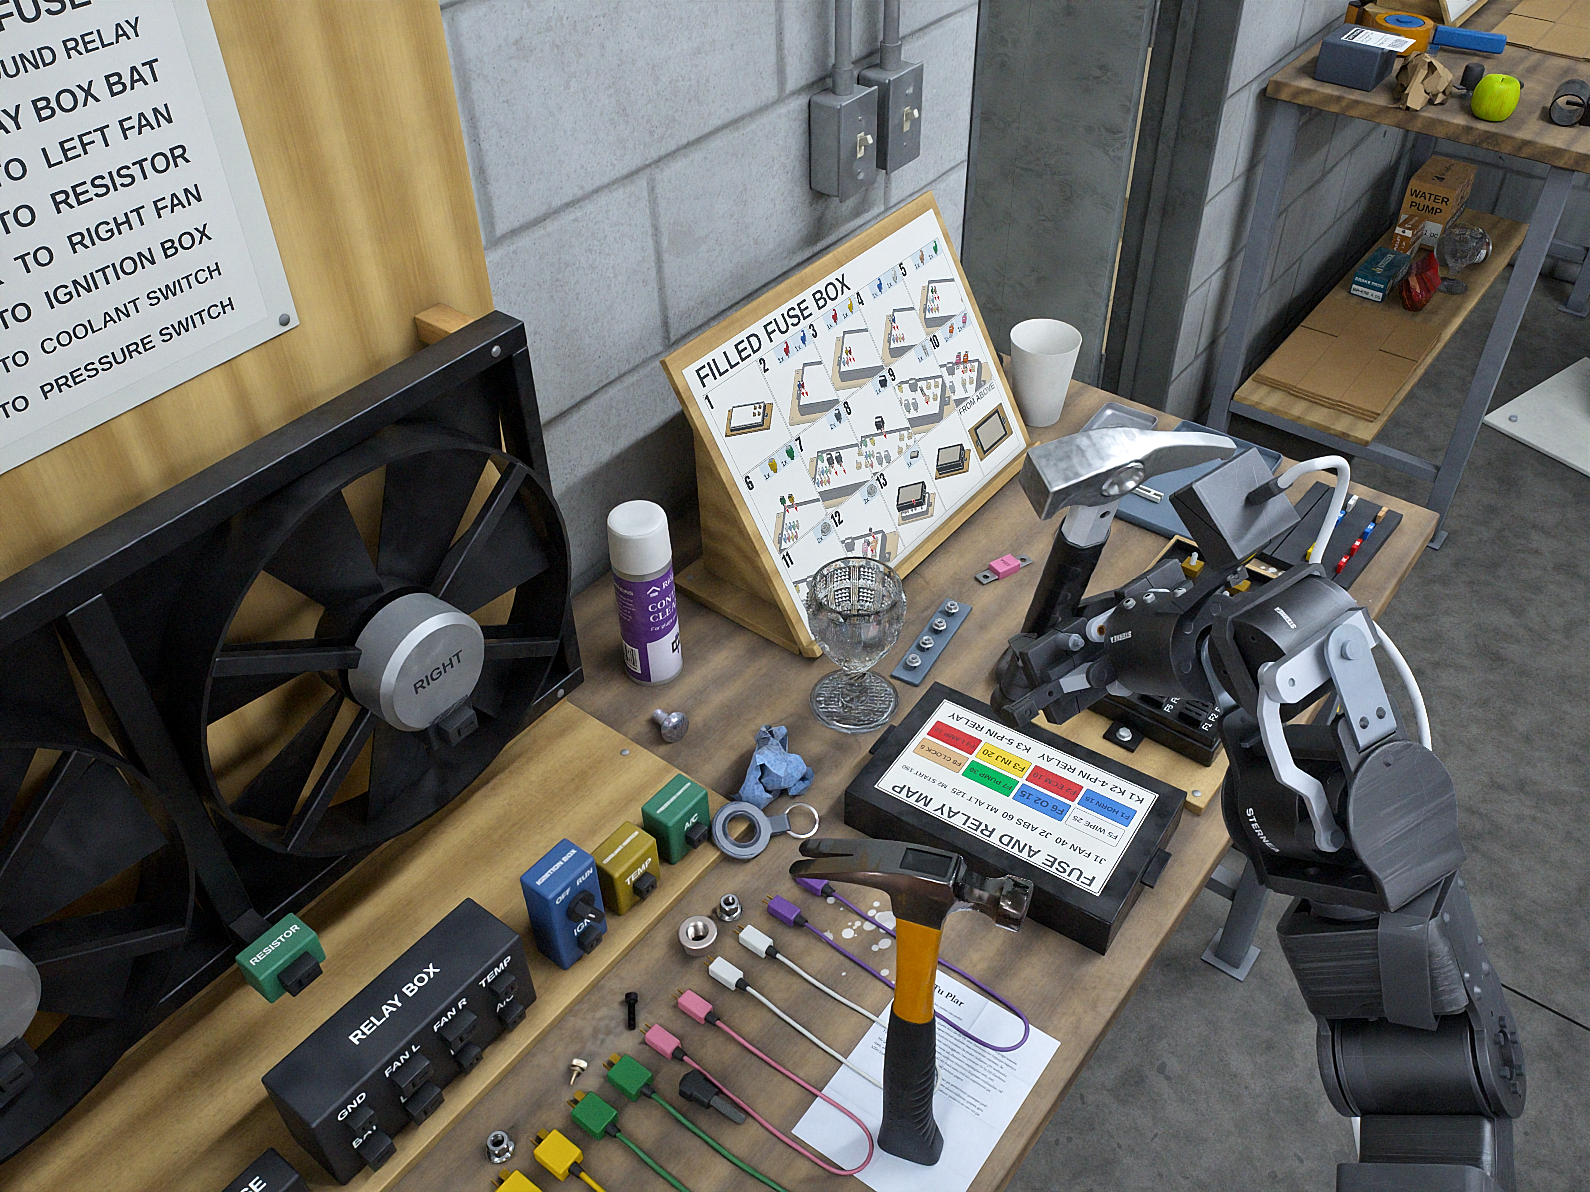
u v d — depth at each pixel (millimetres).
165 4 717
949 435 1490
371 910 1108
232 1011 1038
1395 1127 640
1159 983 2052
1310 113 2872
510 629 1078
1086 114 2535
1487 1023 619
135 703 802
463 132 1084
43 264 721
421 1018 934
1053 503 654
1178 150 2512
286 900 980
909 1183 940
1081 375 2875
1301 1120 1881
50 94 688
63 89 692
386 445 867
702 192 1355
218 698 857
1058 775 1163
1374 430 2830
